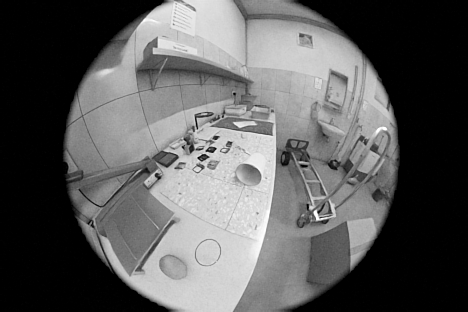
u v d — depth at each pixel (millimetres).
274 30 679
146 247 95
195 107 614
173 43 173
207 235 172
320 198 760
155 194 247
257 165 254
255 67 1249
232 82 1016
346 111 926
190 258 124
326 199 513
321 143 1500
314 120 1354
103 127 156
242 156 403
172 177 308
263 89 1444
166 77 336
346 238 231
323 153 1577
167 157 384
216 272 104
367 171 794
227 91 970
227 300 50
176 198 243
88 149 109
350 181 1012
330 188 1089
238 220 201
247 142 497
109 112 163
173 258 99
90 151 118
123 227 107
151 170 268
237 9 384
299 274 340
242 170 311
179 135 553
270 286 316
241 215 212
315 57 719
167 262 84
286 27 559
